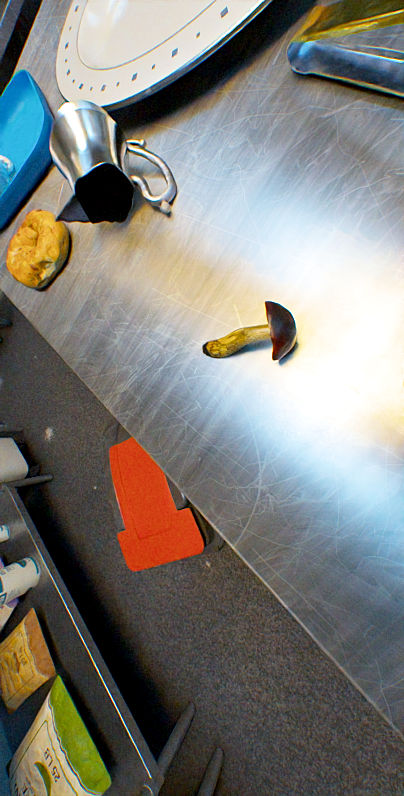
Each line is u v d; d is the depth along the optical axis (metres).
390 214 0.149
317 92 0.178
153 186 0.242
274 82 0.194
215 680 0.992
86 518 1.405
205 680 1.010
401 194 0.148
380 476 0.137
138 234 0.244
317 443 0.153
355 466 0.143
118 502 0.669
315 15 0.162
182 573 1.106
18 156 0.375
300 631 0.880
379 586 0.132
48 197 0.328
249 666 0.942
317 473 0.151
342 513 0.143
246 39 0.211
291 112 0.185
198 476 0.187
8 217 0.358
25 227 0.298
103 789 0.805
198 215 0.213
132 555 0.636
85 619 1.327
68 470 1.516
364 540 0.137
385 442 0.138
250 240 0.189
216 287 0.198
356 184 0.159
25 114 0.380
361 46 0.163
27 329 1.897
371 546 0.136
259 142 0.194
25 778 0.882
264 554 0.160
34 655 1.008
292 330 0.143
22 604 1.176
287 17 0.195
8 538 1.278
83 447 1.479
